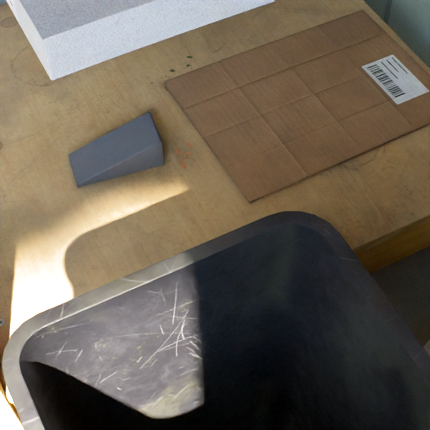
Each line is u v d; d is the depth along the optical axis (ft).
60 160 2.813
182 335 1.985
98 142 2.778
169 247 2.579
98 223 2.640
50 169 2.788
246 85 3.019
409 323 3.129
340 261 1.772
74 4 2.236
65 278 2.507
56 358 1.779
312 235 1.840
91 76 3.081
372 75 3.052
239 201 2.693
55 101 2.998
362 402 1.937
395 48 3.151
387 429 1.851
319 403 2.229
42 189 2.732
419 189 2.720
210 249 1.785
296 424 2.498
